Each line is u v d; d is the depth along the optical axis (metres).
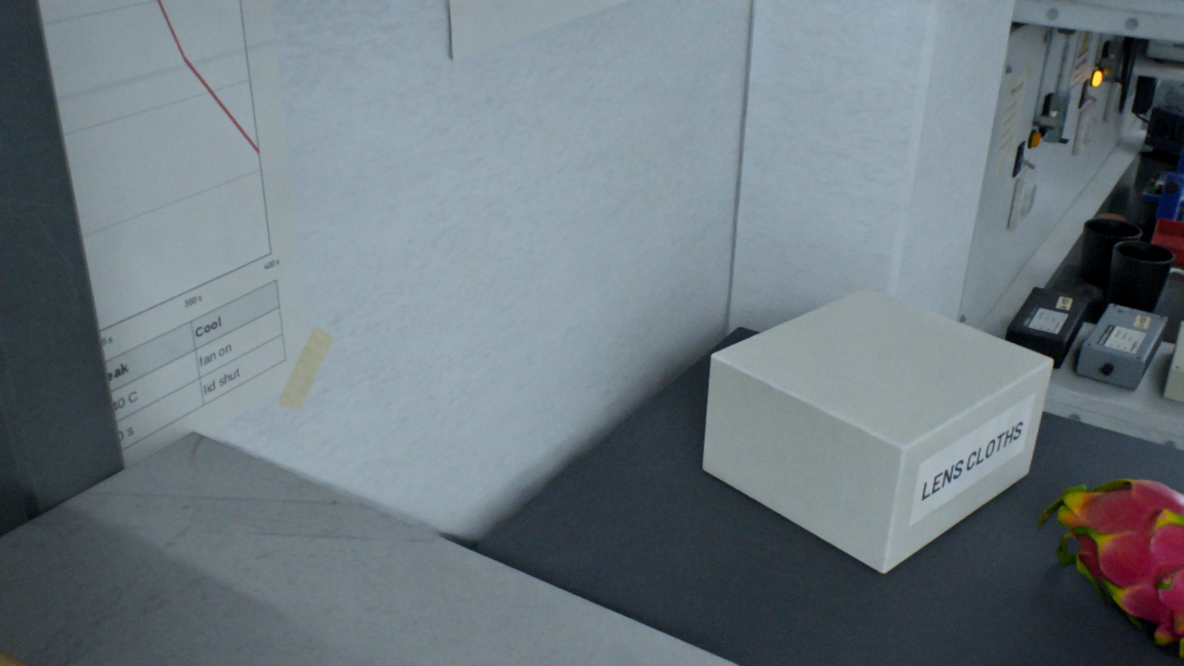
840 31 0.897
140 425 0.507
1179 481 0.800
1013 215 1.736
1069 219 2.165
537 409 0.805
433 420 0.700
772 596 0.681
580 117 0.754
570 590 0.681
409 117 0.610
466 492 0.754
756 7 0.926
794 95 0.936
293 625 0.354
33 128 0.364
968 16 0.930
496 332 0.735
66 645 0.344
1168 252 1.795
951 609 0.674
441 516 0.735
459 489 0.745
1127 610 0.653
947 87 0.931
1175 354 1.574
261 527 0.398
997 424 0.736
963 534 0.740
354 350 0.620
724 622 0.659
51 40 0.424
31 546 0.385
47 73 0.364
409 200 0.627
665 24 0.819
